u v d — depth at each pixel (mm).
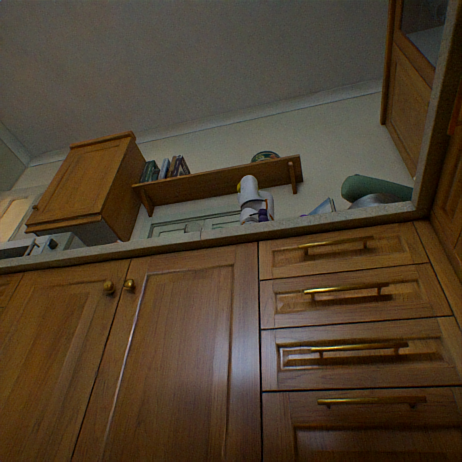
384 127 2122
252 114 2623
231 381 763
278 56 2315
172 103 2616
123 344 903
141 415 767
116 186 1981
